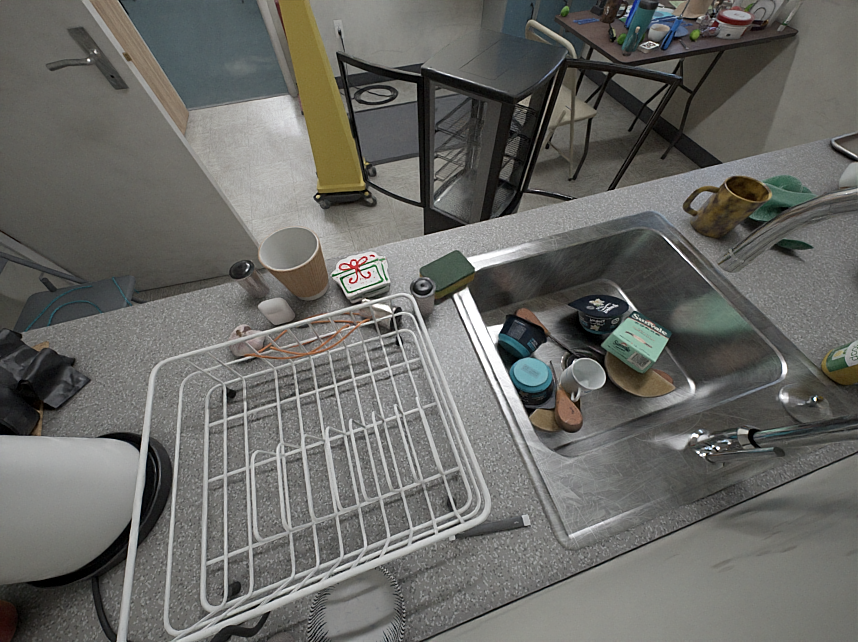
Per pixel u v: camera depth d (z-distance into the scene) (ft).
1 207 3.909
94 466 1.167
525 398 2.005
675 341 2.252
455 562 1.263
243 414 1.509
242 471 1.443
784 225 0.956
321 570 1.256
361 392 1.625
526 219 2.255
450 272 1.873
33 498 0.975
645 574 1.062
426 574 1.245
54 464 1.053
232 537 1.316
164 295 5.612
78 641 1.160
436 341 1.768
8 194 3.803
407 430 1.451
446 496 1.381
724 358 1.965
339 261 1.952
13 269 4.177
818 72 5.173
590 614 0.947
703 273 1.975
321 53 4.677
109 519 1.184
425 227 5.512
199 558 1.281
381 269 1.946
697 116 7.023
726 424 1.510
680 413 1.670
